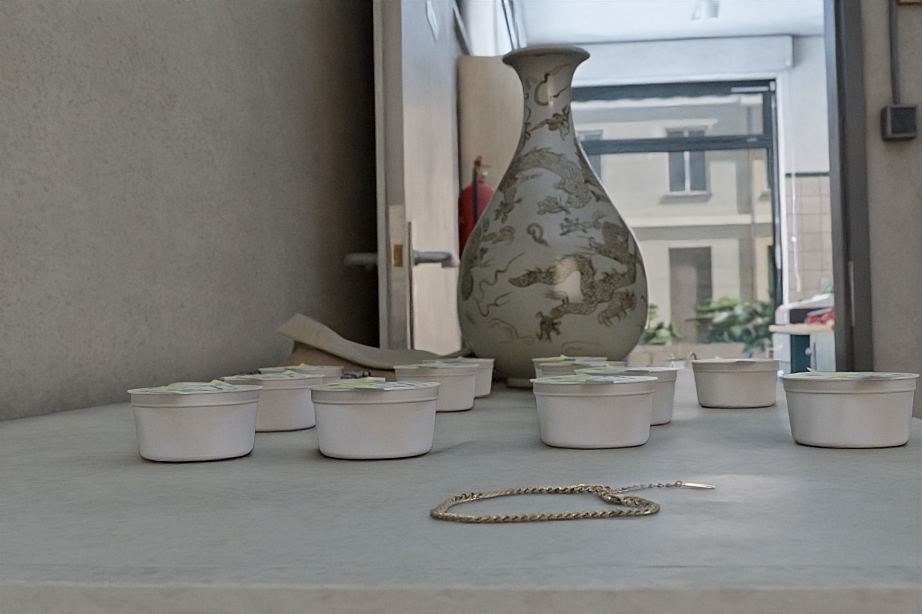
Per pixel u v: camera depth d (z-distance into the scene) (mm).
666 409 586
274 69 1426
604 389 470
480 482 379
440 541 273
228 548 270
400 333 1548
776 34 8464
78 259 842
